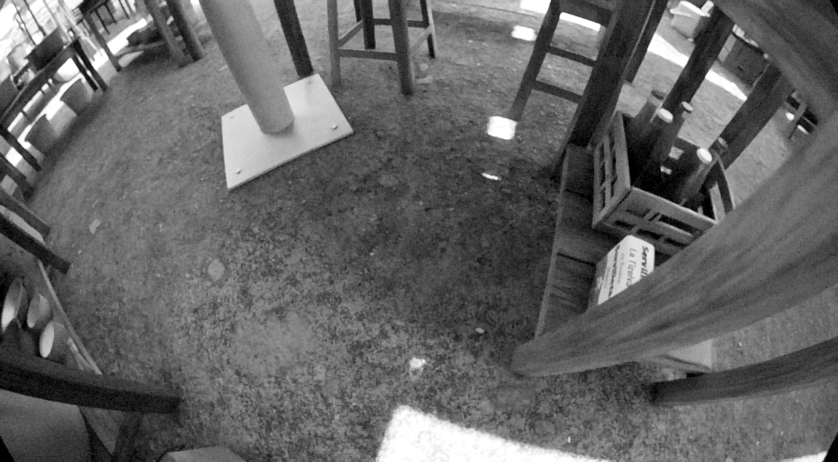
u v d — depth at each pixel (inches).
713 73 51.23
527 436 19.78
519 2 62.88
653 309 7.14
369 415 21.25
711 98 44.26
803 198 2.54
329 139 36.16
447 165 33.95
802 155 2.57
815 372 5.38
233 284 27.25
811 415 12.12
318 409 21.45
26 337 14.21
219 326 25.02
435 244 28.97
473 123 37.44
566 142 27.43
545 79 42.76
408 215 30.83
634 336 7.70
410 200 31.70
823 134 1.98
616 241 21.38
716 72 51.83
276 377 22.74
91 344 22.53
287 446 19.63
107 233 31.11
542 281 26.56
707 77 49.44
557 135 36.05
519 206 30.89
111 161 39.73
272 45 54.22
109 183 36.62
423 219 30.53
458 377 22.68
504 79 42.85
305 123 38.11
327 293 26.77
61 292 25.84
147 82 55.22
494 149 34.96
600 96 21.62
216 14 21.85
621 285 14.83
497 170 33.32
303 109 39.80
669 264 7.00
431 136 36.44
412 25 42.42
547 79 42.76
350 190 32.54
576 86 42.39
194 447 18.55
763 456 12.74
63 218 33.53
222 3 21.18
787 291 3.08
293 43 39.71
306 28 57.31
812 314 19.31
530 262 27.62
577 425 19.77
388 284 27.06
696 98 43.41
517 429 20.18
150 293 26.59
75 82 52.32
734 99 45.52
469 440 19.99
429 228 29.94
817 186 2.19
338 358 23.73
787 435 12.59
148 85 54.19
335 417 21.16
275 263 28.39
